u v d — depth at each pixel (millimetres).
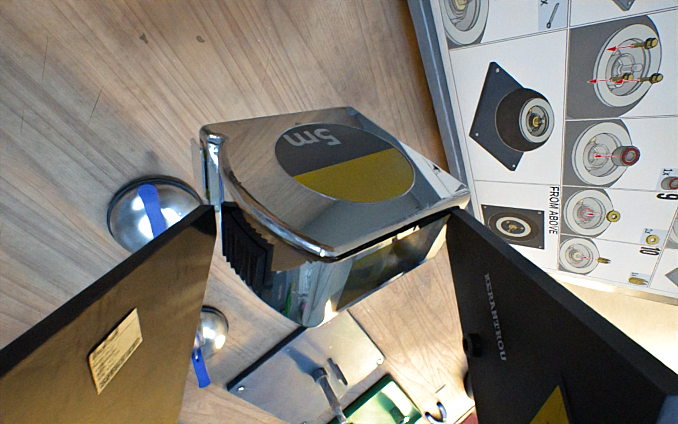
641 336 565
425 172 108
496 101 307
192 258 90
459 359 724
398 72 323
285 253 78
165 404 76
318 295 82
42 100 214
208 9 231
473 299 87
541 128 305
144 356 67
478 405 83
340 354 487
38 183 234
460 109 332
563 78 264
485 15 258
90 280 282
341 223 81
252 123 111
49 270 263
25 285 260
